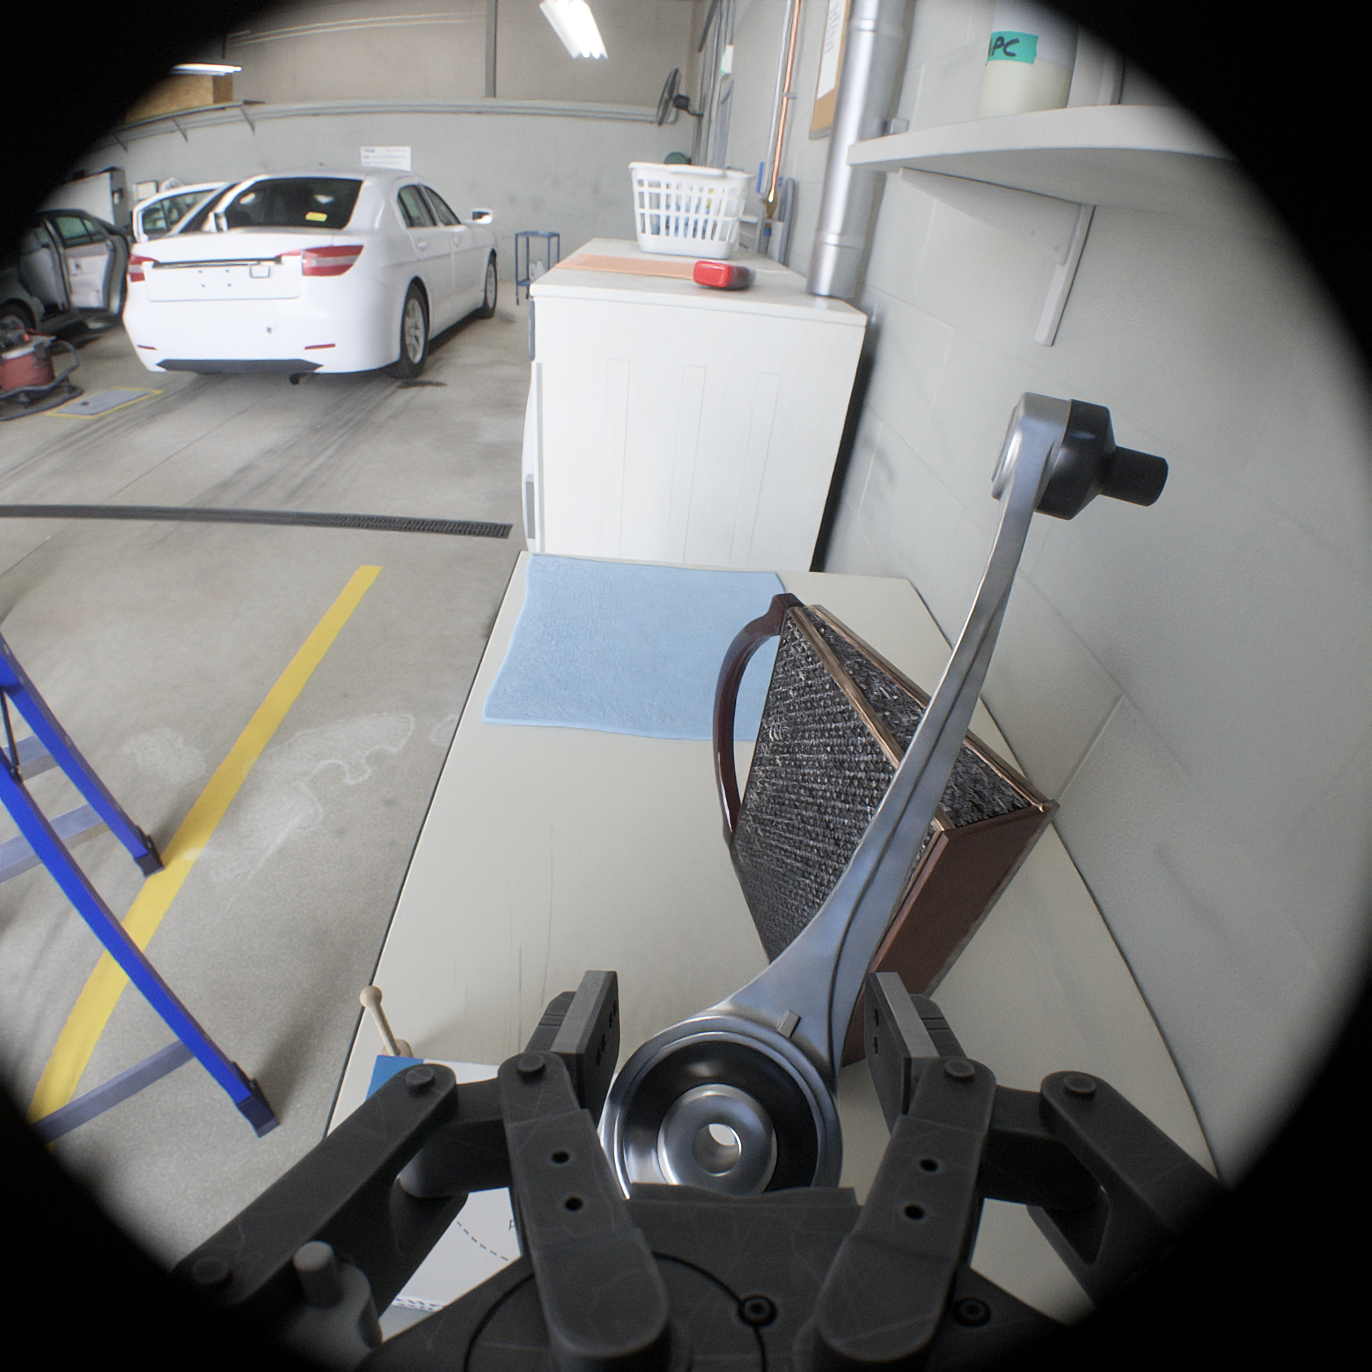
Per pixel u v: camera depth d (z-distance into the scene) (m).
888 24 1.014
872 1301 0.058
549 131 8.750
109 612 2.260
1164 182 0.319
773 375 1.222
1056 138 0.309
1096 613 0.623
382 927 1.422
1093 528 0.631
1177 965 0.482
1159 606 0.539
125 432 3.766
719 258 1.851
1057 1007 0.498
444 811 0.611
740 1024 0.142
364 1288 0.074
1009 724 0.765
